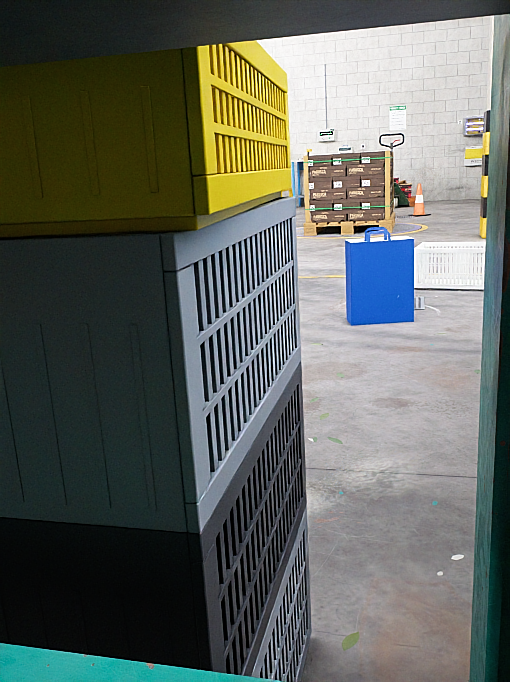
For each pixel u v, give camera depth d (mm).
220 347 604
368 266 3214
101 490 551
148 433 525
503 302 256
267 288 796
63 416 540
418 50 11811
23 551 589
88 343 515
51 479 560
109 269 495
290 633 955
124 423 528
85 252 496
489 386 295
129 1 178
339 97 12336
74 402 534
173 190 468
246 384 693
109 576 574
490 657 298
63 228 504
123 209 477
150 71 448
